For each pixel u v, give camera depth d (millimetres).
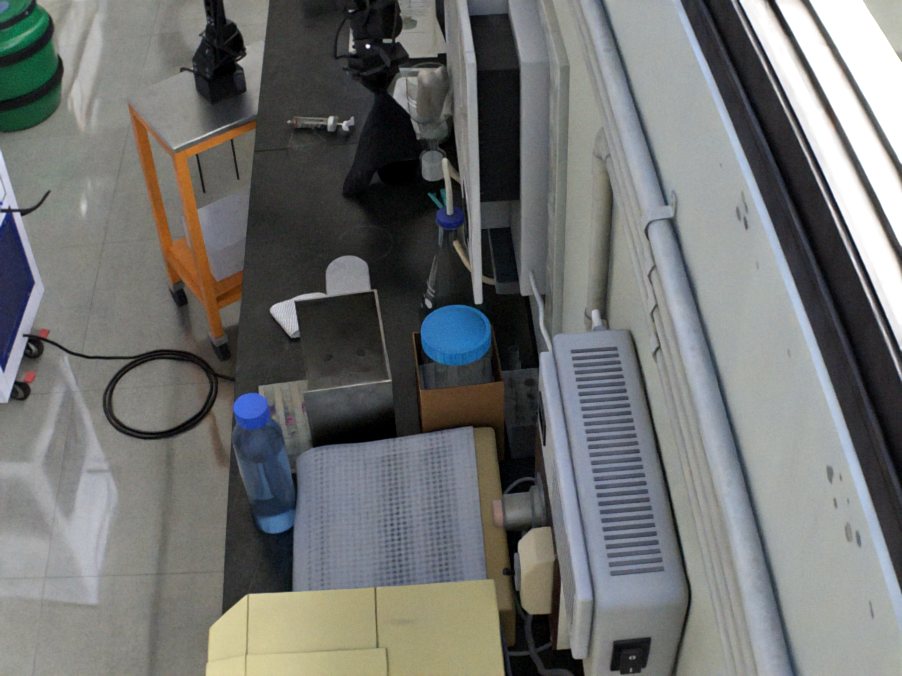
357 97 2818
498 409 1974
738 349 802
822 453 634
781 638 704
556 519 1138
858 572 581
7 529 2947
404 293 2355
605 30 1164
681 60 896
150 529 2944
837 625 616
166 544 2912
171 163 3967
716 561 804
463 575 1777
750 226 748
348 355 2178
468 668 1546
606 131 1138
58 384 3292
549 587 1591
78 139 4094
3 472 3077
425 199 2549
